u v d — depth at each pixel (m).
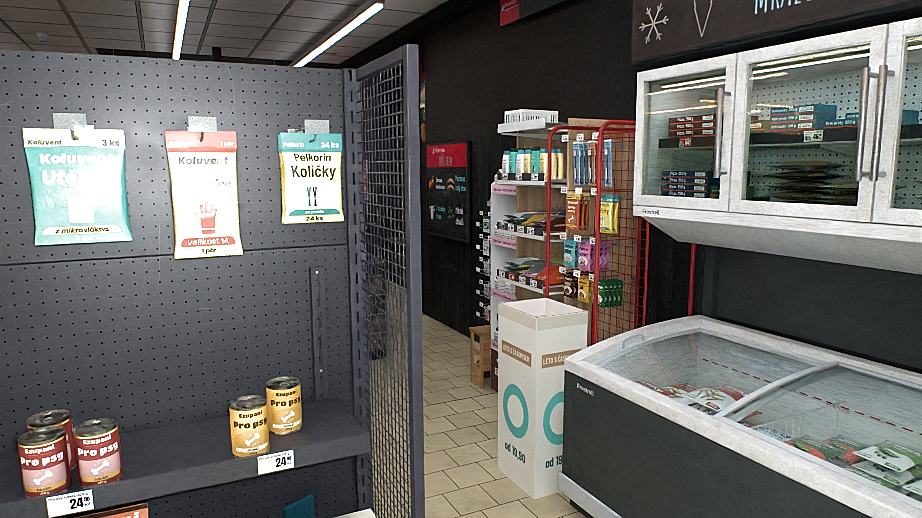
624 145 3.519
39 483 1.060
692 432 2.121
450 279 6.150
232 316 1.431
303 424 1.388
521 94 4.911
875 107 1.858
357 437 1.299
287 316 1.489
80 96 1.238
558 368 2.940
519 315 2.979
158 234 1.337
